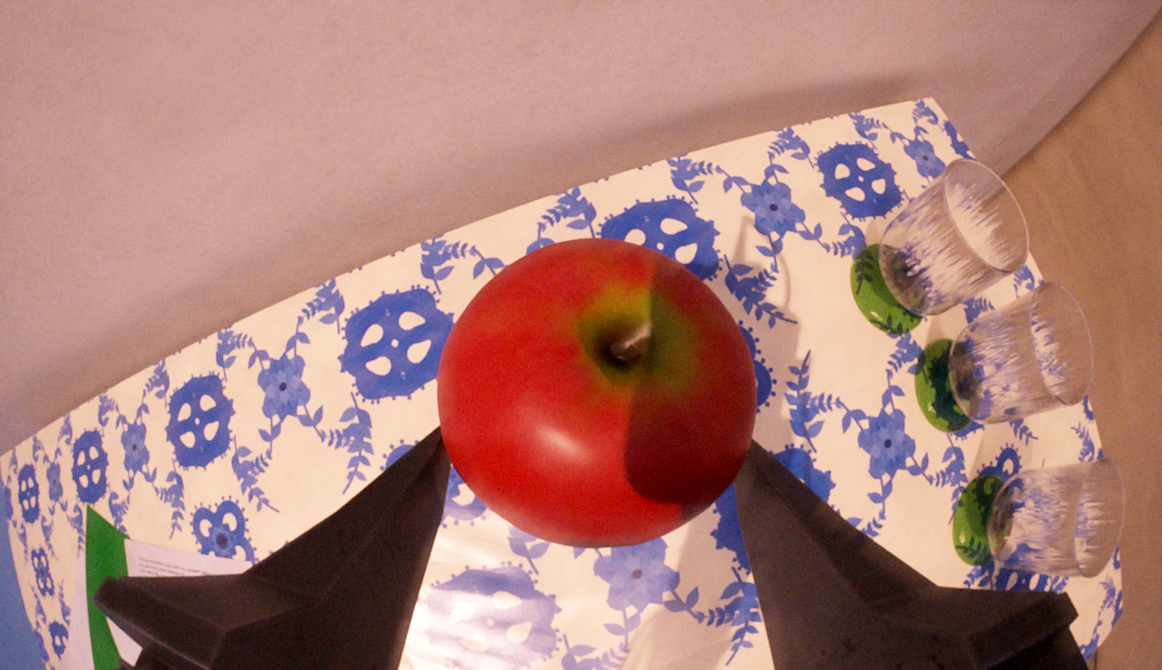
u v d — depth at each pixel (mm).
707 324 91
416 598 87
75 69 139
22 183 161
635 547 325
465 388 81
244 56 216
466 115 355
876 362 369
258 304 470
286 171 322
